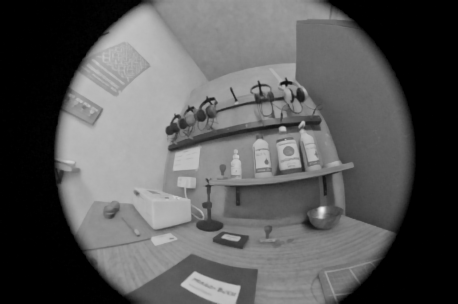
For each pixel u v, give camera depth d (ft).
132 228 0.409
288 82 1.390
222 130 1.761
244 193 1.404
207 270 0.274
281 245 0.555
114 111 0.827
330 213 0.671
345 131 0.727
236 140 1.754
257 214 1.225
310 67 0.923
